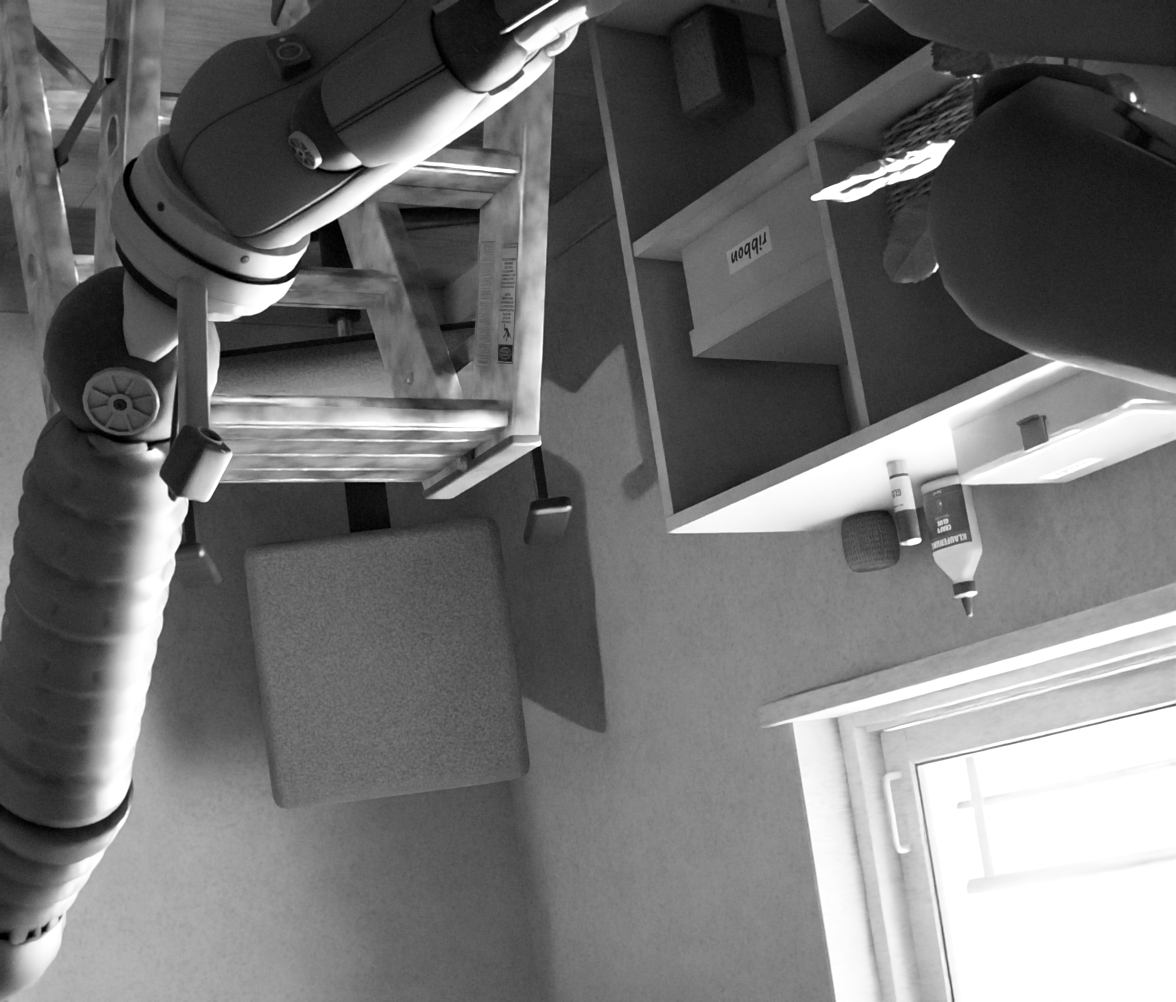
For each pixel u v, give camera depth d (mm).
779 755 2613
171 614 2991
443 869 3142
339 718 2827
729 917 2709
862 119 1992
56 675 852
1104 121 141
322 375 2487
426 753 2833
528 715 3212
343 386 2509
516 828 3247
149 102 1454
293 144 695
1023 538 2209
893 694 2409
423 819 3148
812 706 2516
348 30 723
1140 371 143
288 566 2853
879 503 2281
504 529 3287
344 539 2872
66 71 1936
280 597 2845
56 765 885
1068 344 144
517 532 3248
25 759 885
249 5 2288
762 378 2398
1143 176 136
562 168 2984
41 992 2686
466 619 2869
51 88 1835
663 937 2855
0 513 2869
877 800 2596
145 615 853
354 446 1662
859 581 2470
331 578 2857
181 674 2972
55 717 867
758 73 2562
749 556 2678
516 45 654
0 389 2926
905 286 2046
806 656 2564
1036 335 145
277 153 701
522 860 3228
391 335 1904
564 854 3108
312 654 2837
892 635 2412
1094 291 139
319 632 2843
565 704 3108
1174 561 2006
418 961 3064
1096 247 137
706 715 2765
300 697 2826
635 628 2930
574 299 3091
